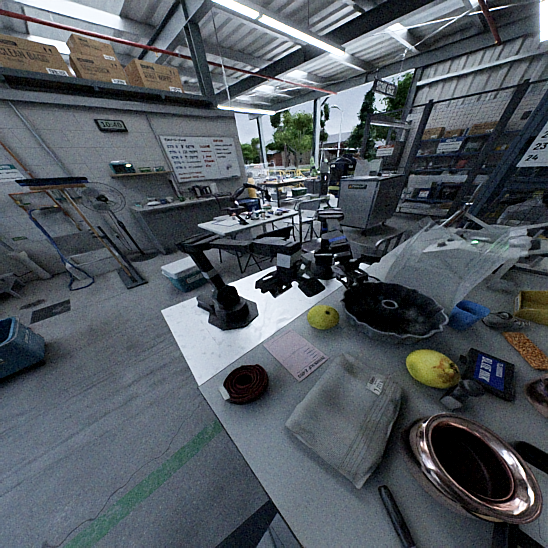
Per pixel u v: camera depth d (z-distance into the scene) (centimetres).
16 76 179.9
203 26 312.8
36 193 228.5
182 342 69.8
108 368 135.2
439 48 392.1
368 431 33.7
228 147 343.3
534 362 44.1
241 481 82.8
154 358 140.1
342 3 288.4
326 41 263.5
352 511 27.9
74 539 72.2
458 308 51.0
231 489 81.0
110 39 251.2
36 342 142.4
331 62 462.0
